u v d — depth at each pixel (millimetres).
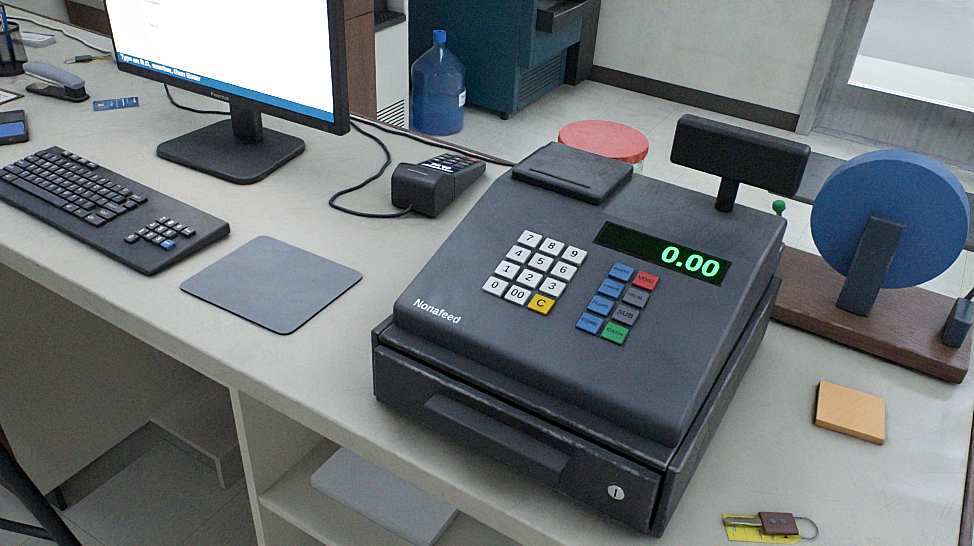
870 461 869
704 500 811
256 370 941
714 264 832
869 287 1021
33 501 1401
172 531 1861
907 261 1009
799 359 1013
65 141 1430
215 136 1448
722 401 833
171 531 1860
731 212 920
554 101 4292
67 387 1760
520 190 942
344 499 1137
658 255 848
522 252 869
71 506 1904
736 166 881
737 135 865
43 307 1638
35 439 1732
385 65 3438
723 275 821
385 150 1458
